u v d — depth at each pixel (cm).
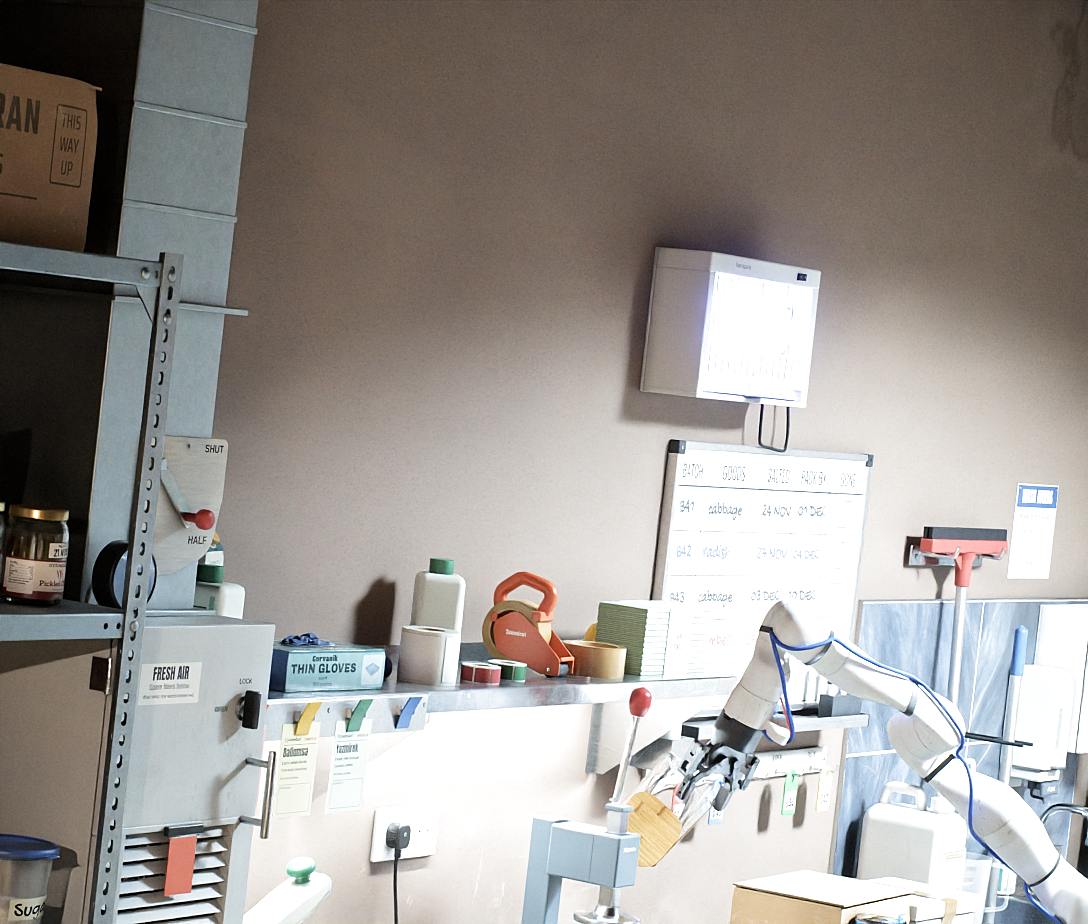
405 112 491.1
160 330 375.8
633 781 571.0
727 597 589.1
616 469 554.6
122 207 392.5
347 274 483.1
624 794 568.8
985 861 697.6
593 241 540.4
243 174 459.6
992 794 524.7
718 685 541.5
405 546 503.6
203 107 403.2
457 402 511.5
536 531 535.2
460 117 503.6
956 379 664.5
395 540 501.2
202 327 407.7
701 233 570.4
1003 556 693.7
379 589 498.9
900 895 578.7
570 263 535.1
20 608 367.8
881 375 635.6
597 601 554.0
